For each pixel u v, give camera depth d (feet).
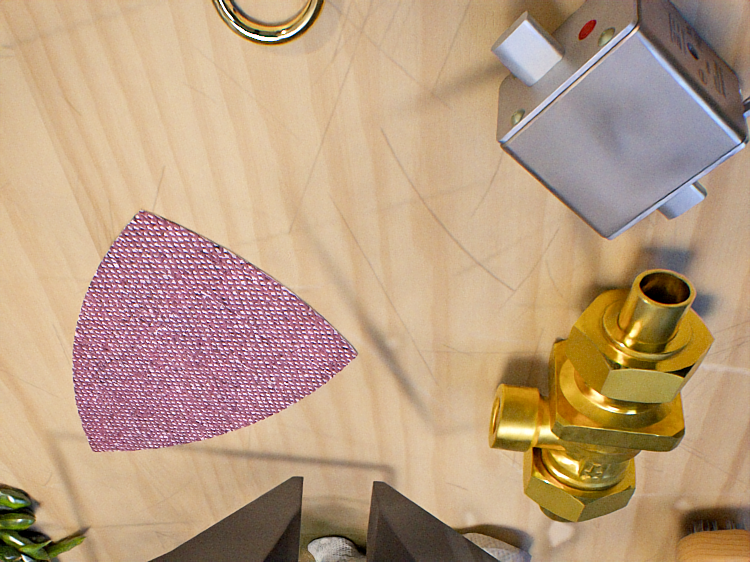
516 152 0.897
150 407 1.426
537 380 1.269
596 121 0.863
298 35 0.919
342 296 1.197
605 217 0.941
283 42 0.927
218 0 0.904
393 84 0.962
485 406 1.325
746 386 1.228
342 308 1.213
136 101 1.019
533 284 1.139
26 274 1.248
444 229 1.093
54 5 0.951
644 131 0.865
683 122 0.854
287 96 0.989
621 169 0.897
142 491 1.625
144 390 1.397
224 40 0.951
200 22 0.941
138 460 1.552
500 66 0.932
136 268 1.204
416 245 1.116
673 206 0.969
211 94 1.000
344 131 1.011
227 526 0.349
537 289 1.145
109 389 1.405
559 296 1.149
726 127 0.854
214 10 0.929
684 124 0.855
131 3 0.937
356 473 1.494
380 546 0.381
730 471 1.366
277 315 1.232
